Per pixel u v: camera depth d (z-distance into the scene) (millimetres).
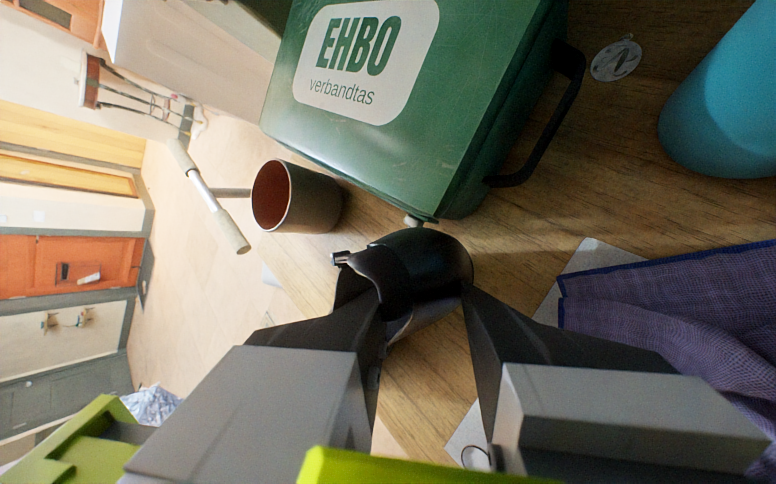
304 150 212
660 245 143
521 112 157
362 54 172
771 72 78
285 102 228
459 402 207
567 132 171
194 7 384
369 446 71
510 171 191
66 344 3839
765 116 86
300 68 215
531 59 132
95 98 1986
